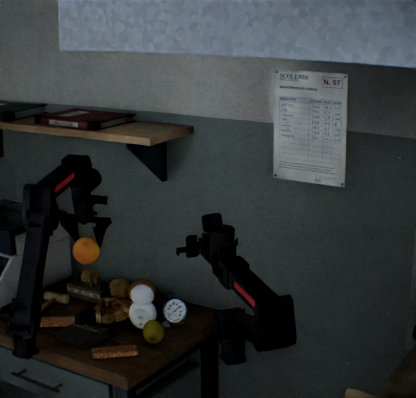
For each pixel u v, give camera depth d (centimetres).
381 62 62.3
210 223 203.6
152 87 229.5
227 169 222.0
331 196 206.4
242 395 237.9
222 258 196.8
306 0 64.6
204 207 229.3
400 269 200.2
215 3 69.3
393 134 193.0
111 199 248.0
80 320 210.6
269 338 171.8
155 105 230.4
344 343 214.3
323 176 205.9
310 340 220.1
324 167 205.2
